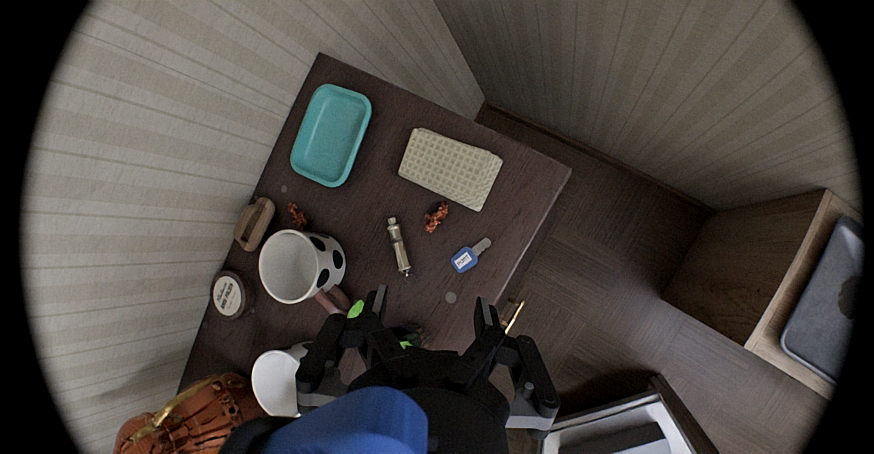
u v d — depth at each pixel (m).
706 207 0.995
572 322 1.160
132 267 0.431
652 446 0.854
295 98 0.536
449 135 0.458
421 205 0.468
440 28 0.768
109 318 0.430
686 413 0.793
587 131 0.981
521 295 1.210
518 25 0.623
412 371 0.182
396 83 0.737
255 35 0.426
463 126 0.453
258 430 0.101
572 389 1.154
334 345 0.203
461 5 0.656
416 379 0.183
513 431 1.208
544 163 0.423
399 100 0.481
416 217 0.470
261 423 0.103
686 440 0.731
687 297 0.885
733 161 0.653
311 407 0.182
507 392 1.217
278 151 0.540
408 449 0.083
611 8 0.446
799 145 0.467
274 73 0.481
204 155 0.451
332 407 0.093
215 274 0.570
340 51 0.563
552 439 1.026
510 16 0.607
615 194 1.128
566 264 1.169
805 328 0.513
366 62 0.629
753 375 0.989
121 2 0.280
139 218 0.411
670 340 1.069
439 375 0.194
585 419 1.010
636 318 1.101
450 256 0.455
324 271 0.445
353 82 0.503
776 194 0.664
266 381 0.480
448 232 0.456
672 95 0.566
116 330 0.447
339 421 0.087
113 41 0.294
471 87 1.062
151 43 0.328
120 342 0.460
